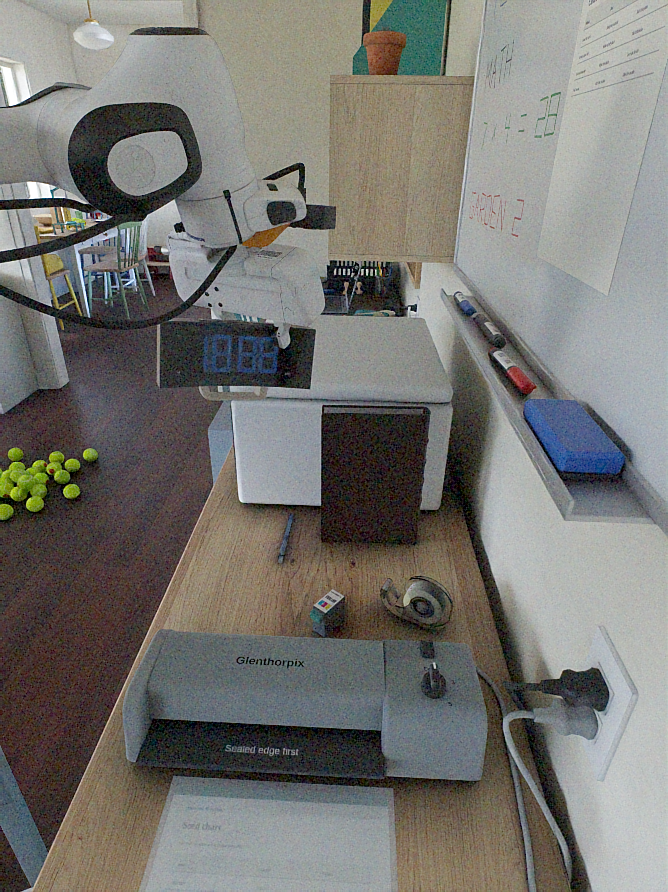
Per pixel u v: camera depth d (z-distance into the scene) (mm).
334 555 880
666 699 385
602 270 483
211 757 542
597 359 488
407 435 810
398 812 536
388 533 898
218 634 627
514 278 754
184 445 2883
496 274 853
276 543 905
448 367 1321
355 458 831
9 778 820
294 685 564
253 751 548
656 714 396
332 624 733
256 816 531
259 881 483
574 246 548
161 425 3091
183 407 3315
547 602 618
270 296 602
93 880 483
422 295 1894
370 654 600
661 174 394
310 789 554
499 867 496
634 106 436
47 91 511
